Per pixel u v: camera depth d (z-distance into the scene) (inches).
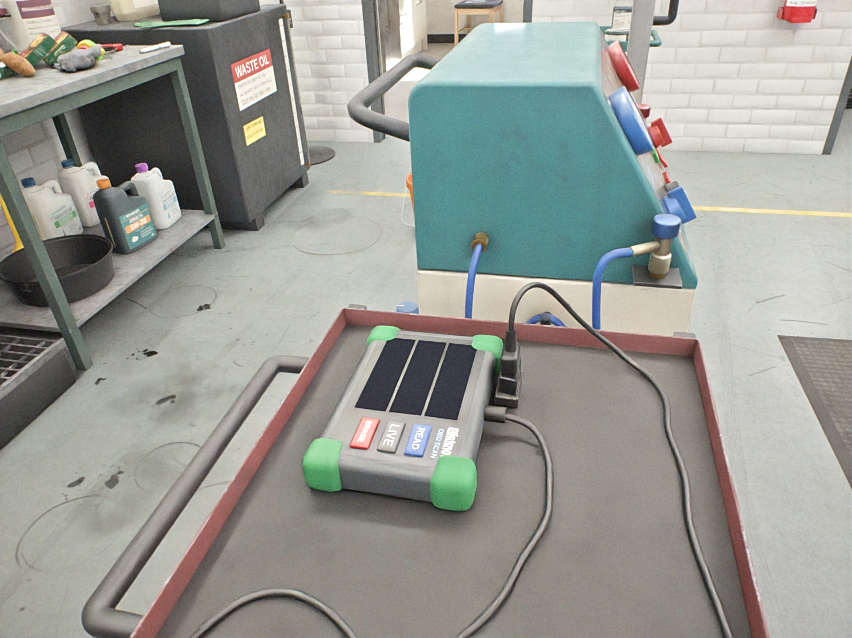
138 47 99.65
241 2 112.06
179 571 19.54
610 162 31.13
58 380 81.29
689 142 151.73
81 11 117.65
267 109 123.19
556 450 24.22
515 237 34.50
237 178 115.70
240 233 123.34
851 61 135.20
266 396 80.11
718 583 19.18
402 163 154.48
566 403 26.51
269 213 131.30
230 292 103.48
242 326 94.46
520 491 22.58
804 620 52.06
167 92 109.55
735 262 104.38
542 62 33.57
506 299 36.78
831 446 68.33
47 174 113.33
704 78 143.58
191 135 105.95
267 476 23.75
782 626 51.71
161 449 72.75
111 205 96.48
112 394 81.89
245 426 75.46
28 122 73.81
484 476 23.26
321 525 21.70
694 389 26.90
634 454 23.86
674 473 22.97
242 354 88.25
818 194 126.78
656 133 45.02
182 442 73.59
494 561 20.18
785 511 61.43
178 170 117.69
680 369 28.11
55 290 80.01
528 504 22.07
